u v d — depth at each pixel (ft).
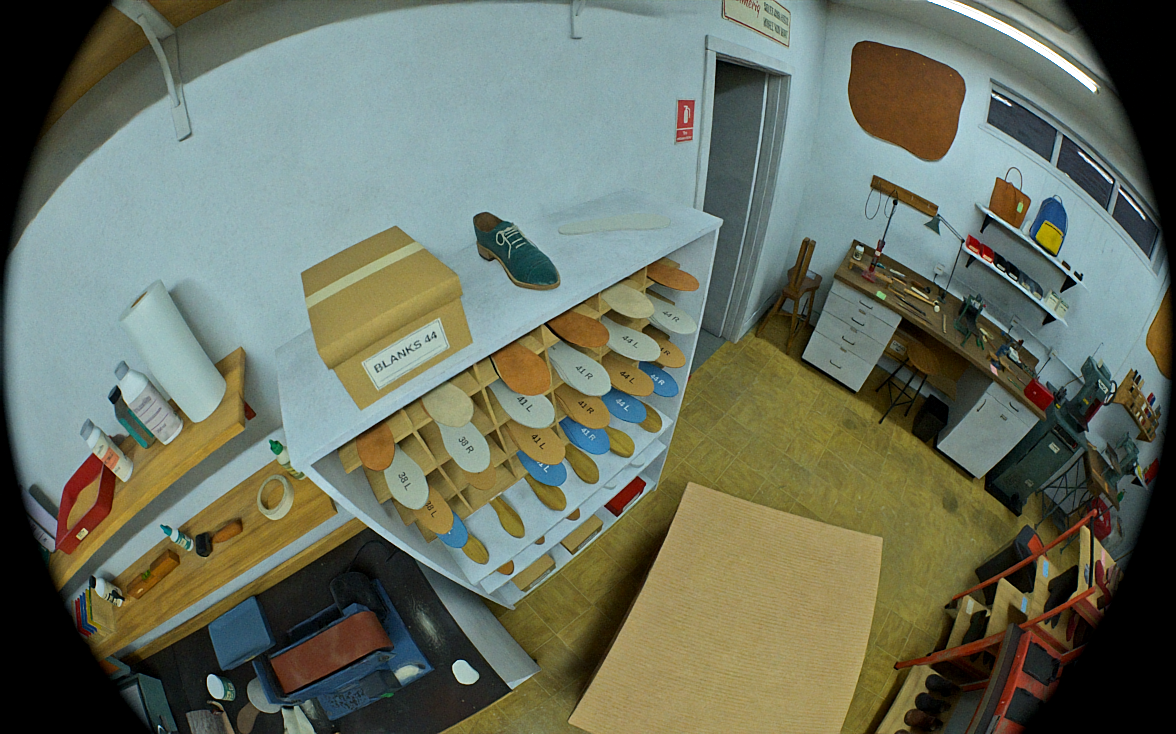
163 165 0.765
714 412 7.506
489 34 1.757
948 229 5.123
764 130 5.687
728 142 6.314
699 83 3.338
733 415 7.411
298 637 1.848
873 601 2.779
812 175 7.427
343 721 1.349
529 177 2.654
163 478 0.830
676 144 3.635
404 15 1.333
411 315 1.406
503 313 1.920
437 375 1.595
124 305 0.811
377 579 2.533
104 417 0.741
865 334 6.538
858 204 6.824
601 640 4.248
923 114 4.313
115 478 0.674
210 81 0.756
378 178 1.856
